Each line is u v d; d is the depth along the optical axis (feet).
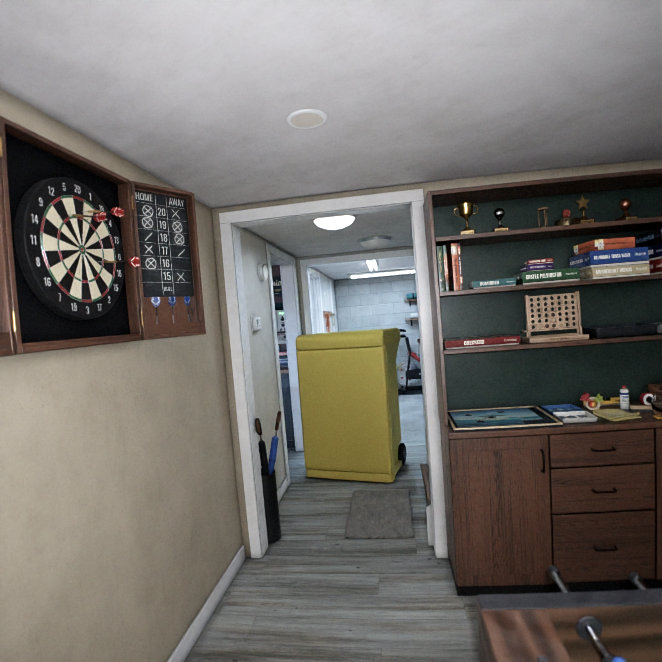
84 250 4.402
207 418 7.426
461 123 5.277
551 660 1.967
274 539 9.049
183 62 3.577
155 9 2.913
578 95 4.678
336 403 12.218
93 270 4.525
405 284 25.870
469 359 7.704
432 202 7.279
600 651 2.112
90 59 3.385
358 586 7.309
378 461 11.827
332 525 9.625
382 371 11.669
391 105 4.685
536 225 7.424
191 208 6.014
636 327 6.540
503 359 7.619
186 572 6.240
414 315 25.446
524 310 7.526
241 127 4.929
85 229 4.436
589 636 2.241
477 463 6.493
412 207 7.708
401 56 3.761
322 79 4.051
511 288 6.702
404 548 8.407
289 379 15.298
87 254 4.445
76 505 4.211
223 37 3.302
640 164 7.168
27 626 3.468
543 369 7.529
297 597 7.134
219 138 5.170
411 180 7.511
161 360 6.080
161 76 3.749
